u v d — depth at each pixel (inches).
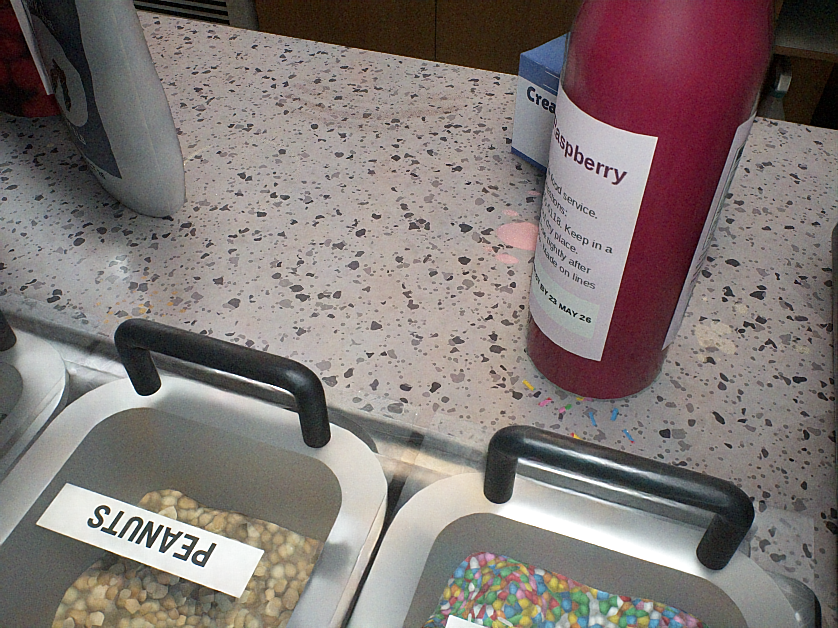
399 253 17.90
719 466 13.92
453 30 68.46
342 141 21.03
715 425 14.53
